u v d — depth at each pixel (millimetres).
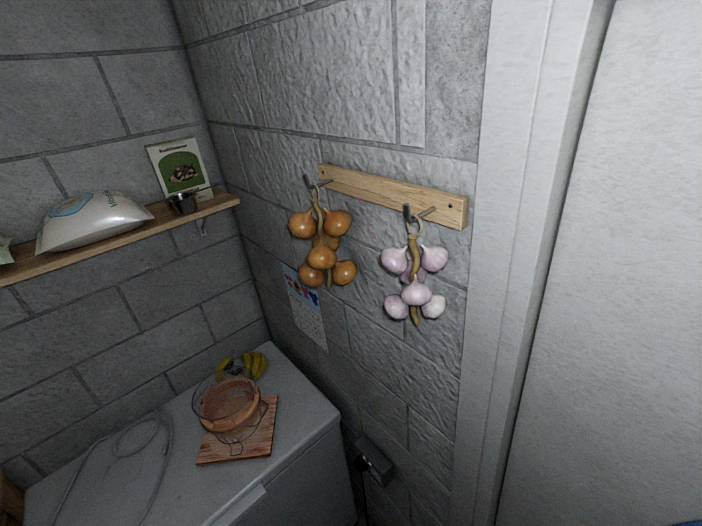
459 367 679
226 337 1556
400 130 553
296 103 745
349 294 909
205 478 1076
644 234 385
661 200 362
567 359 521
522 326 509
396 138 570
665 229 370
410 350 791
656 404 451
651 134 348
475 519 849
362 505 1668
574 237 442
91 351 1210
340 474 1373
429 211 528
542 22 341
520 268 472
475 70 426
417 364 792
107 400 1302
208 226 1333
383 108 562
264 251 1286
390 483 1246
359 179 652
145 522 996
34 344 1100
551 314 511
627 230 395
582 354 499
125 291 1216
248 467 1088
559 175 402
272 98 812
